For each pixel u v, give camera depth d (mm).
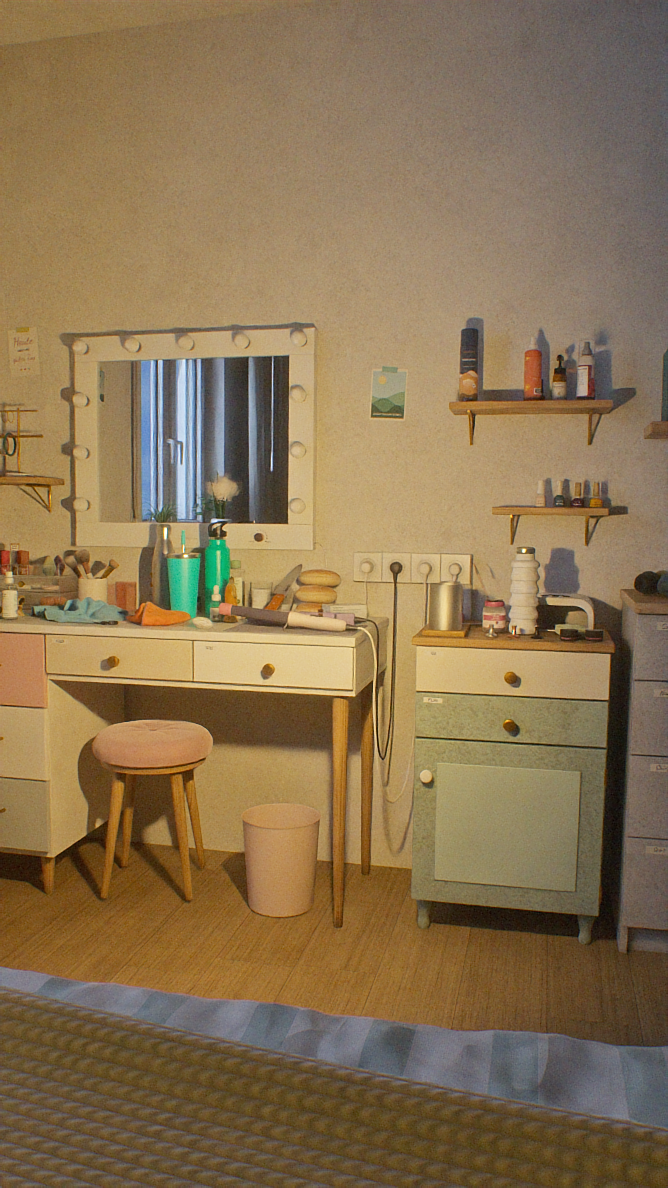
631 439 2529
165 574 2703
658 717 2147
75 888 2590
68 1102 714
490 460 2619
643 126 2449
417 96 2573
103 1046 768
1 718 2475
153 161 2762
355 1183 630
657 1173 616
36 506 2947
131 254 2803
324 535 2745
